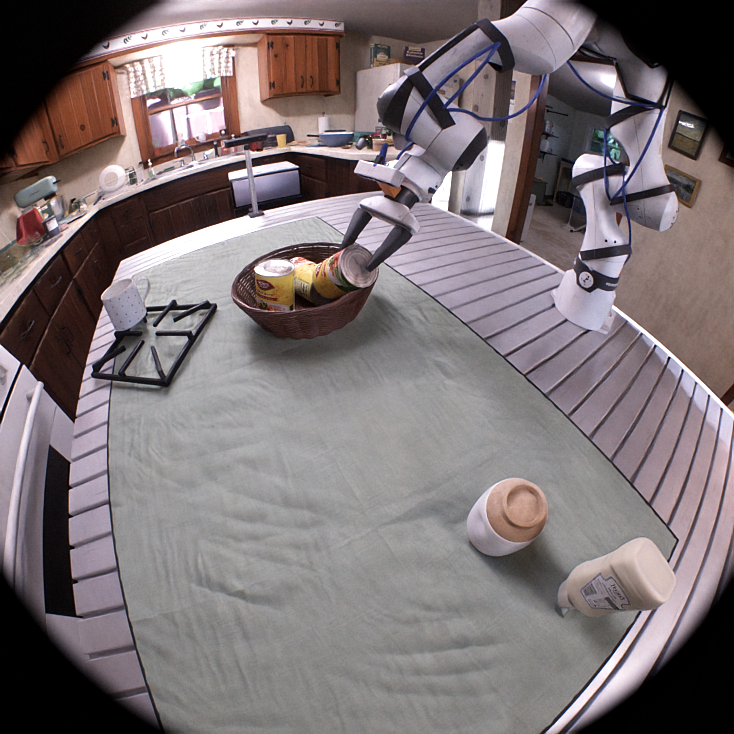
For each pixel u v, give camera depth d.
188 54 1.234
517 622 0.230
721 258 0.939
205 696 0.159
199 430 0.412
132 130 1.454
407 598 0.264
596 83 1.750
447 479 0.368
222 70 1.564
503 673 0.187
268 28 1.242
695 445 0.357
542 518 0.244
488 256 0.835
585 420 0.424
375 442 0.408
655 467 0.344
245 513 0.330
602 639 0.187
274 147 1.987
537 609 0.237
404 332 0.572
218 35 1.114
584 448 0.386
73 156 1.258
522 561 0.283
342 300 0.483
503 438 0.408
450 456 0.392
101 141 1.208
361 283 0.503
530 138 1.796
